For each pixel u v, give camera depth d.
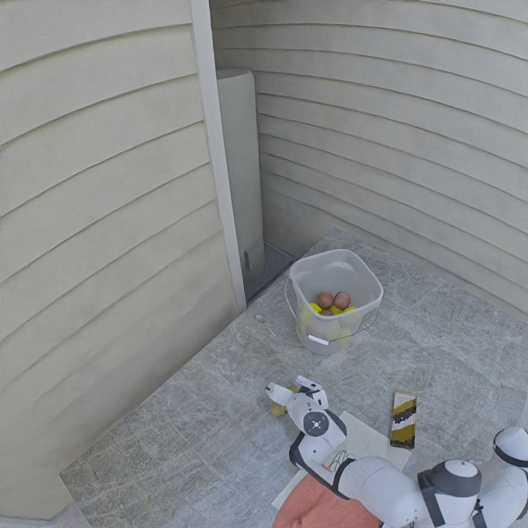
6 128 0.429
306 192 1.997
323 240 1.620
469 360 1.024
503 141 0.962
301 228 2.246
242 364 1.093
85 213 0.678
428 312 1.224
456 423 0.843
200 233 1.064
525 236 1.092
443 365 1.025
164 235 0.942
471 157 1.112
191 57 0.689
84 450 1.036
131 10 0.495
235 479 0.776
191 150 0.860
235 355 1.123
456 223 1.338
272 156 2.022
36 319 0.675
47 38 0.397
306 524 0.638
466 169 1.156
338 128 1.525
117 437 0.860
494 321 1.147
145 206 0.829
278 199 2.244
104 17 0.461
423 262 1.633
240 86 1.295
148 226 0.865
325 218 2.015
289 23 1.294
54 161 0.554
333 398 0.975
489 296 1.401
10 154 0.466
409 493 0.394
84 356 0.859
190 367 1.084
